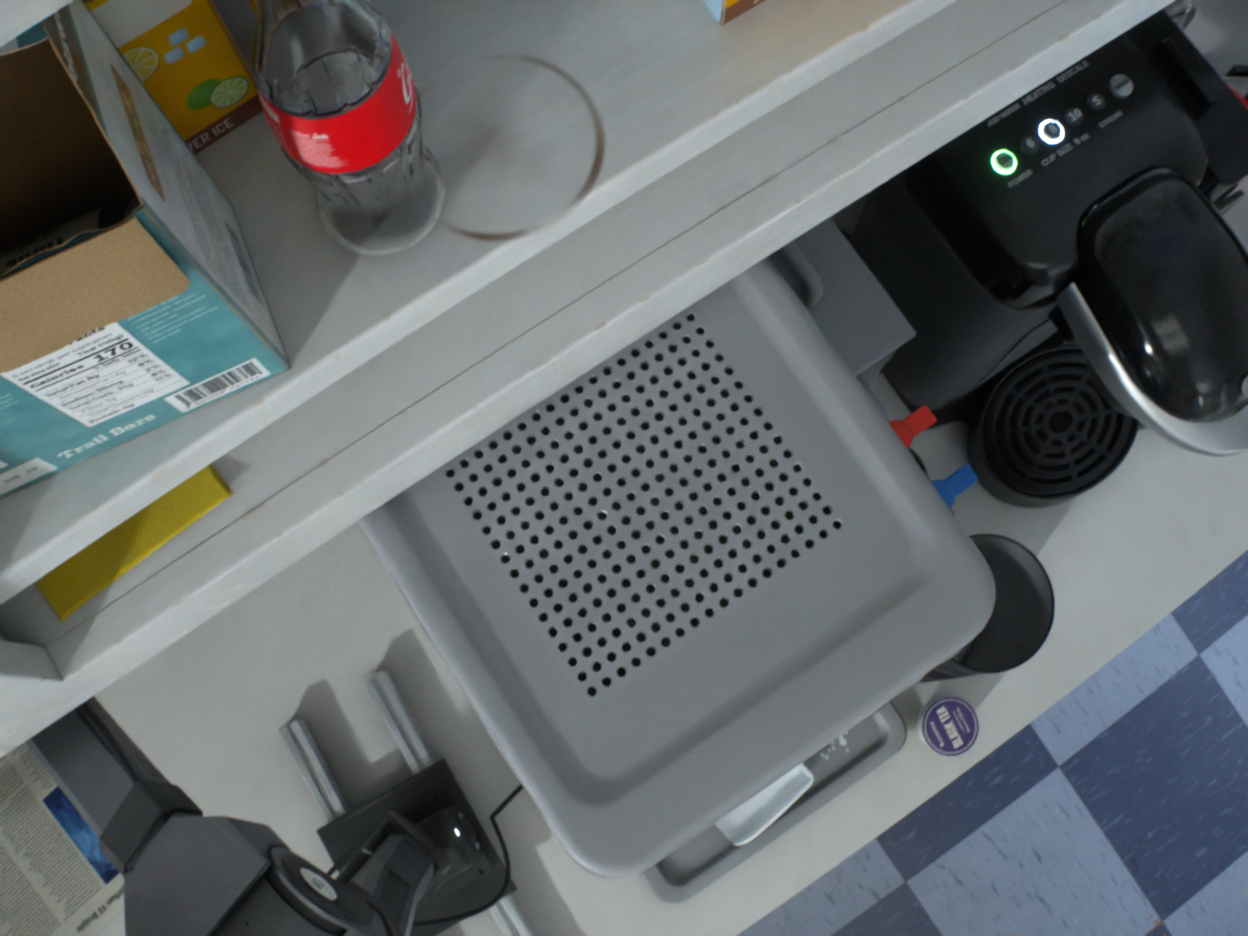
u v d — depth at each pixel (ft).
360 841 2.709
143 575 1.753
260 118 1.565
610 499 1.979
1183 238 2.358
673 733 1.898
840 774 3.230
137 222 1.014
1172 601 3.354
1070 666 3.318
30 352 1.117
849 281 2.524
